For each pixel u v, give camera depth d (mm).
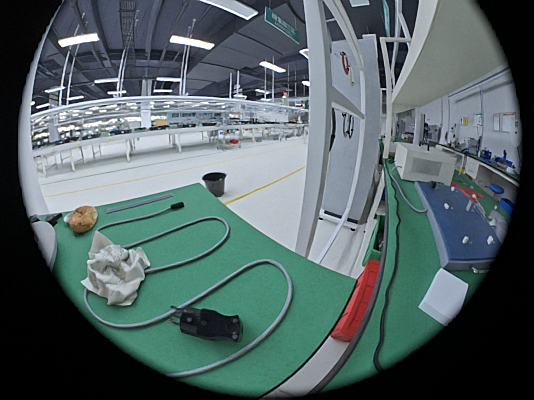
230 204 1573
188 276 110
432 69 179
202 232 200
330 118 255
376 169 2145
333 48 1070
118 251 88
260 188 2025
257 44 3467
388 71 734
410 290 61
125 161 2669
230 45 3421
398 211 276
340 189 1234
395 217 256
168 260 124
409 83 341
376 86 895
